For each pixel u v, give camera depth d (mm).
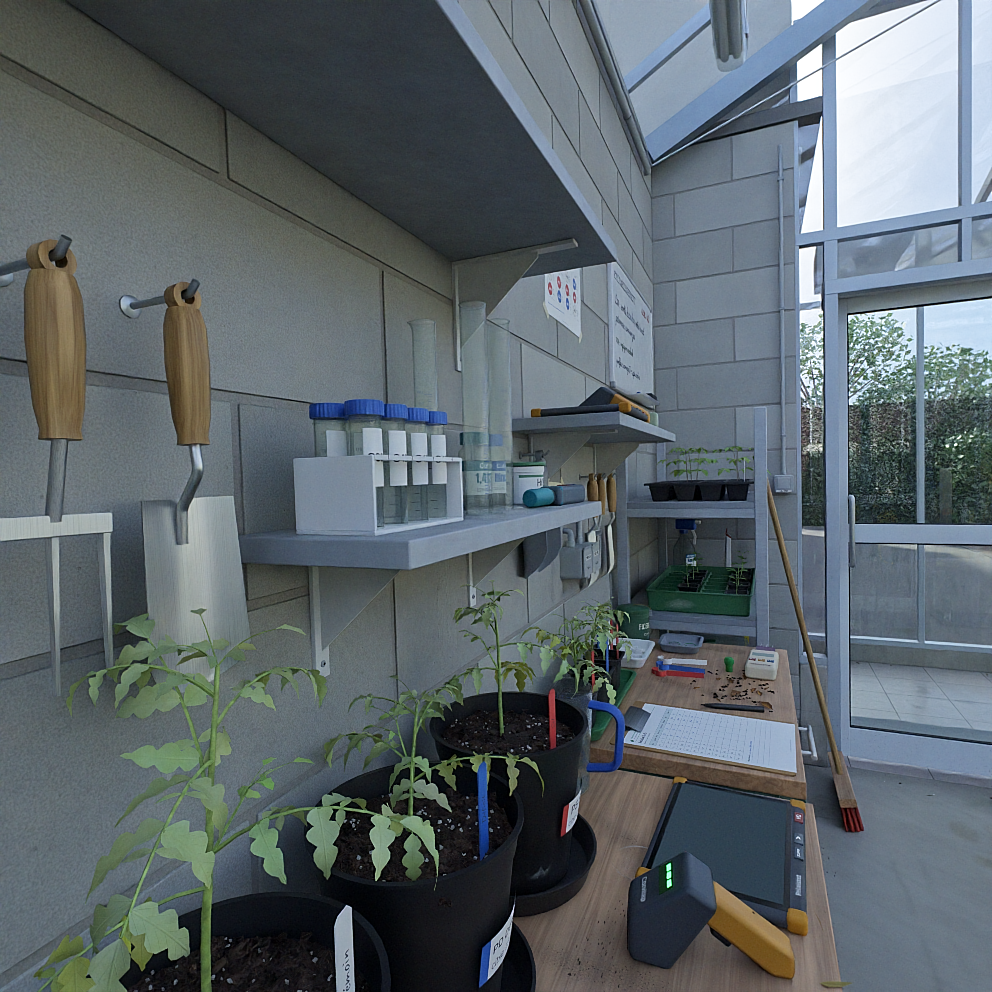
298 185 642
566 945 655
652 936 617
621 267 2086
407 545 467
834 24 2390
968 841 2072
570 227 839
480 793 548
